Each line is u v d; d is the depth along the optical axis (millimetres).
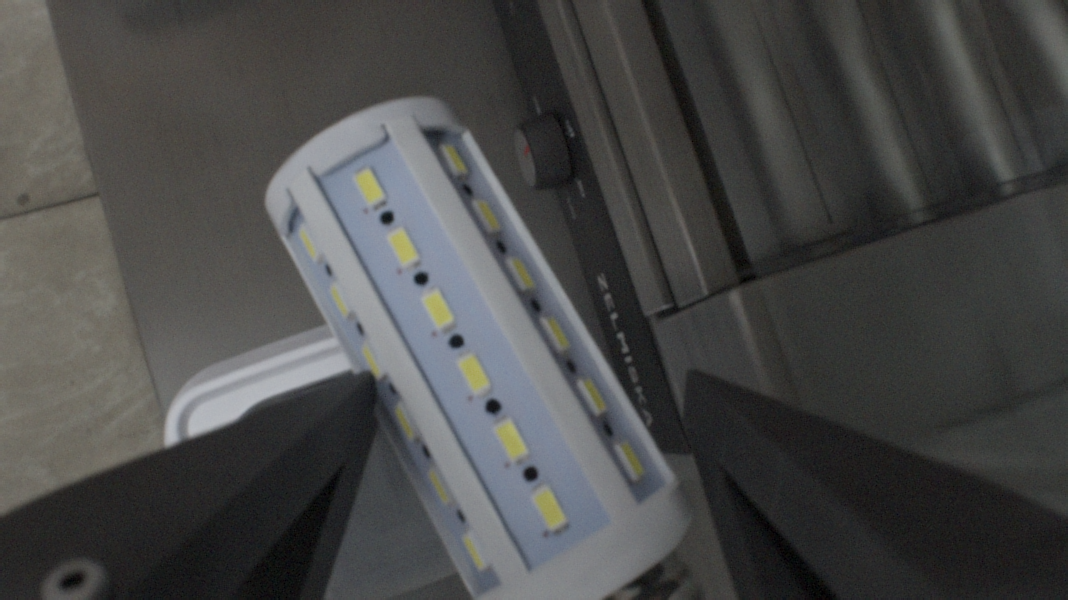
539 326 137
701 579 430
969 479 94
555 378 130
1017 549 78
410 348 133
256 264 424
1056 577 73
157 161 425
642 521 125
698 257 288
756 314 267
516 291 138
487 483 128
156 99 429
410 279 135
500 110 453
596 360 143
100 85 426
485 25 459
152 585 75
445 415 131
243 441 107
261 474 97
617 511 125
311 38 445
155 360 410
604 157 330
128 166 422
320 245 137
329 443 121
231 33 439
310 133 437
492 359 131
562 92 365
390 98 446
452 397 131
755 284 269
